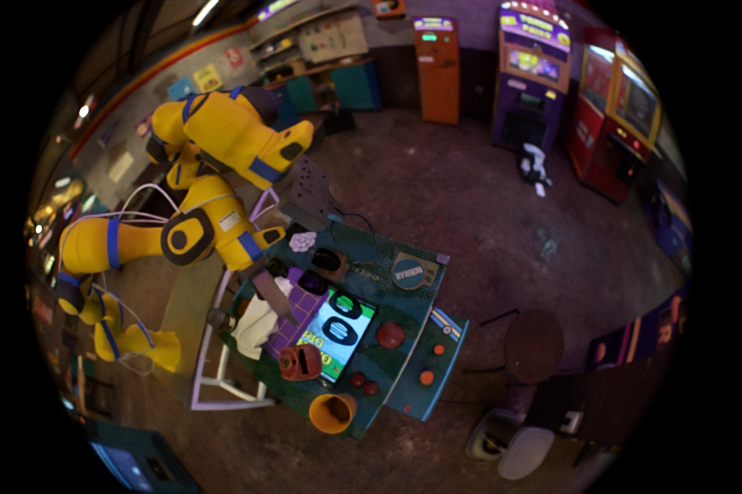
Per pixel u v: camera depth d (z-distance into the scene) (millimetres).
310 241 713
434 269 570
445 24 1110
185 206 269
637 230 768
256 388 1049
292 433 857
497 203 1436
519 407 669
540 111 1116
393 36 1766
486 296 1094
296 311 579
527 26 548
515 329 591
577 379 408
